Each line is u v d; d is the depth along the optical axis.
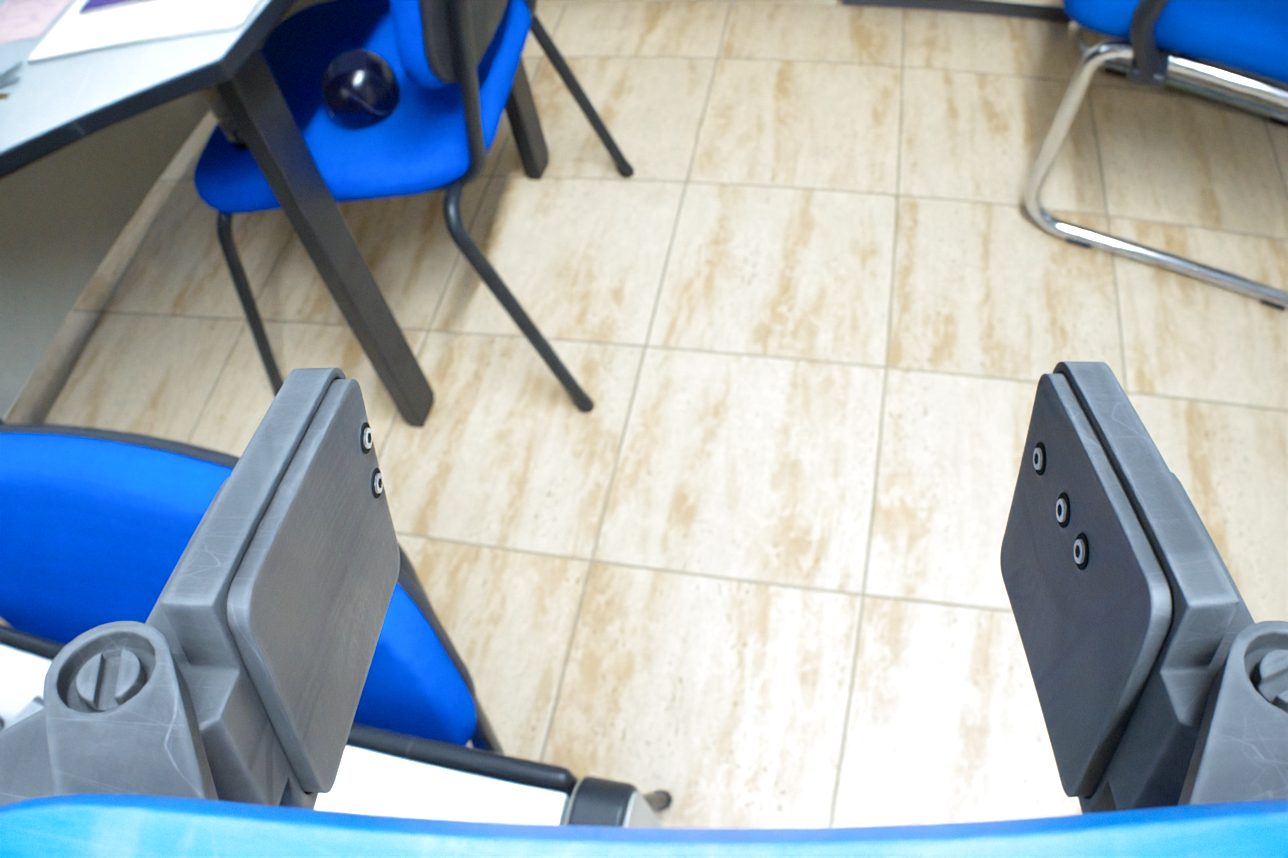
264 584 0.086
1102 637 0.086
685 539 1.339
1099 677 0.086
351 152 1.203
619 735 1.209
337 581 0.104
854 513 1.317
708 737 1.189
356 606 0.110
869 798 1.114
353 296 1.256
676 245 1.625
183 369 1.671
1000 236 1.528
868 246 1.559
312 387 0.106
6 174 0.958
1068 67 1.727
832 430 1.390
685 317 1.541
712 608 1.280
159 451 0.549
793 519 1.328
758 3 1.963
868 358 1.445
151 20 0.921
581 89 1.574
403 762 0.473
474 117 1.117
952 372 1.408
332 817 0.051
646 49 1.930
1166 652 0.075
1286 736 0.063
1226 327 1.365
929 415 1.376
